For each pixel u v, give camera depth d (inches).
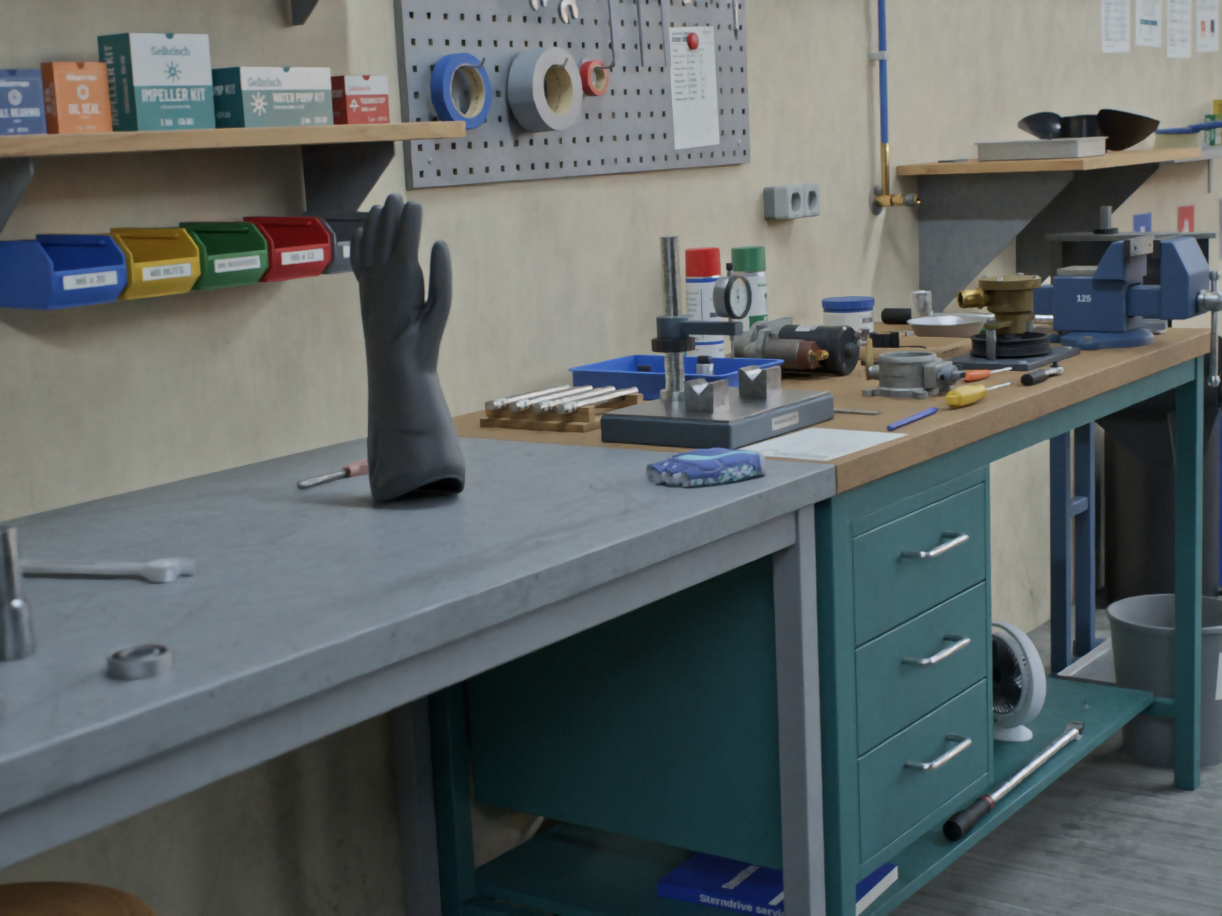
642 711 101.04
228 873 97.52
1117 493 190.31
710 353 127.17
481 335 111.92
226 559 73.92
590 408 101.86
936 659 97.57
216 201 93.94
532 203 115.21
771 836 97.35
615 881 109.74
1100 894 122.38
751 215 136.74
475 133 109.25
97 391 88.53
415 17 104.33
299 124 90.82
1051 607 165.53
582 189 119.39
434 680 66.55
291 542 76.56
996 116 171.33
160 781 56.27
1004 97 172.54
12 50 83.44
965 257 157.18
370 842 106.54
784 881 91.45
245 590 68.50
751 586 95.43
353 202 96.92
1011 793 120.93
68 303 79.65
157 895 93.59
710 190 131.93
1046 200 152.10
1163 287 124.66
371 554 73.56
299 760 101.36
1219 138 215.03
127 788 55.23
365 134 91.16
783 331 121.01
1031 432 110.28
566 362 119.14
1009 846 131.19
